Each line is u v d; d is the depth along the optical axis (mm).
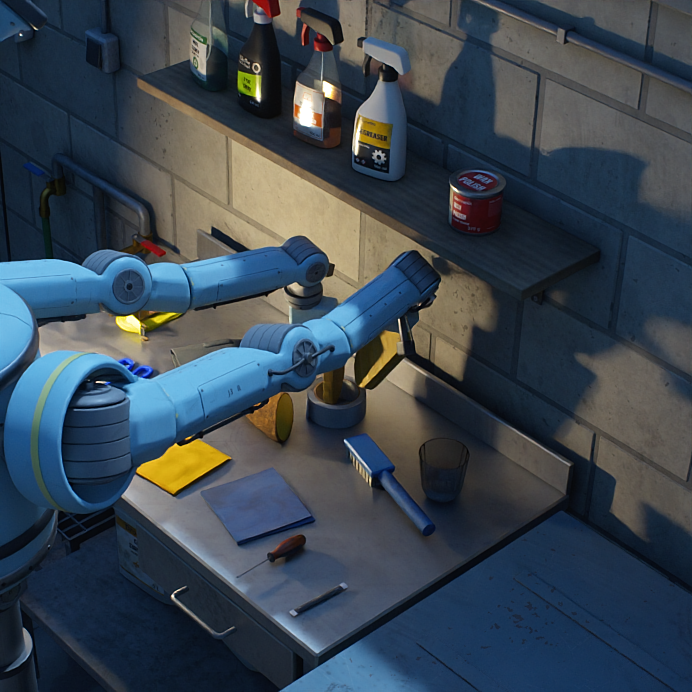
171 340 3199
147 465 2862
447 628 2490
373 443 2880
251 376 2307
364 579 2641
